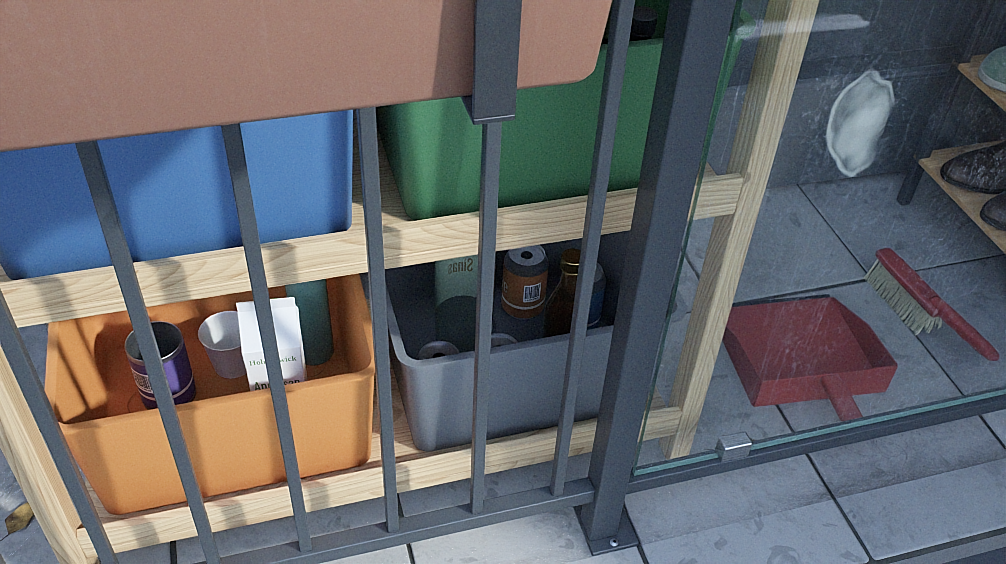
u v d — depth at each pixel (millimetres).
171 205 928
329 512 1345
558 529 1341
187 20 463
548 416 1331
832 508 1386
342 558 1294
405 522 1206
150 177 898
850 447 1465
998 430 1500
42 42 451
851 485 1414
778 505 1385
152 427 1118
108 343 1399
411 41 506
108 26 454
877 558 1332
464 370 1203
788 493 1400
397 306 1506
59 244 925
